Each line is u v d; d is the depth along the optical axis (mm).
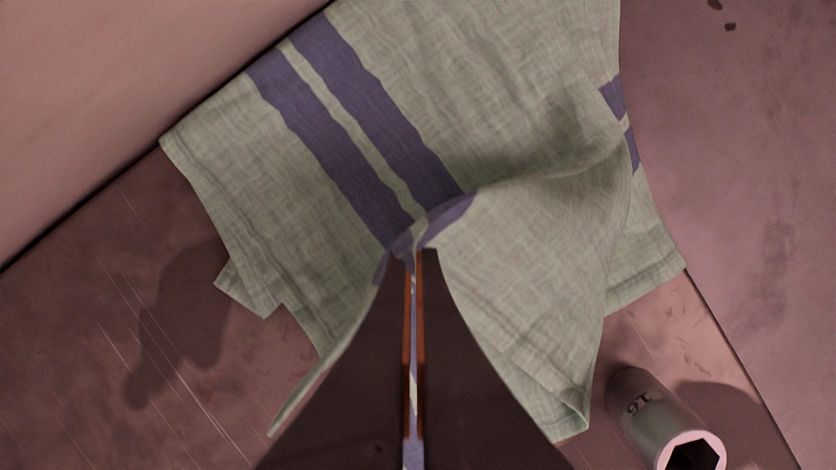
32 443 253
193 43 186
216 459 251
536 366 207
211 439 251
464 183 232
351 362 99
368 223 231
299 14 224
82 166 217
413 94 224
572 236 190
